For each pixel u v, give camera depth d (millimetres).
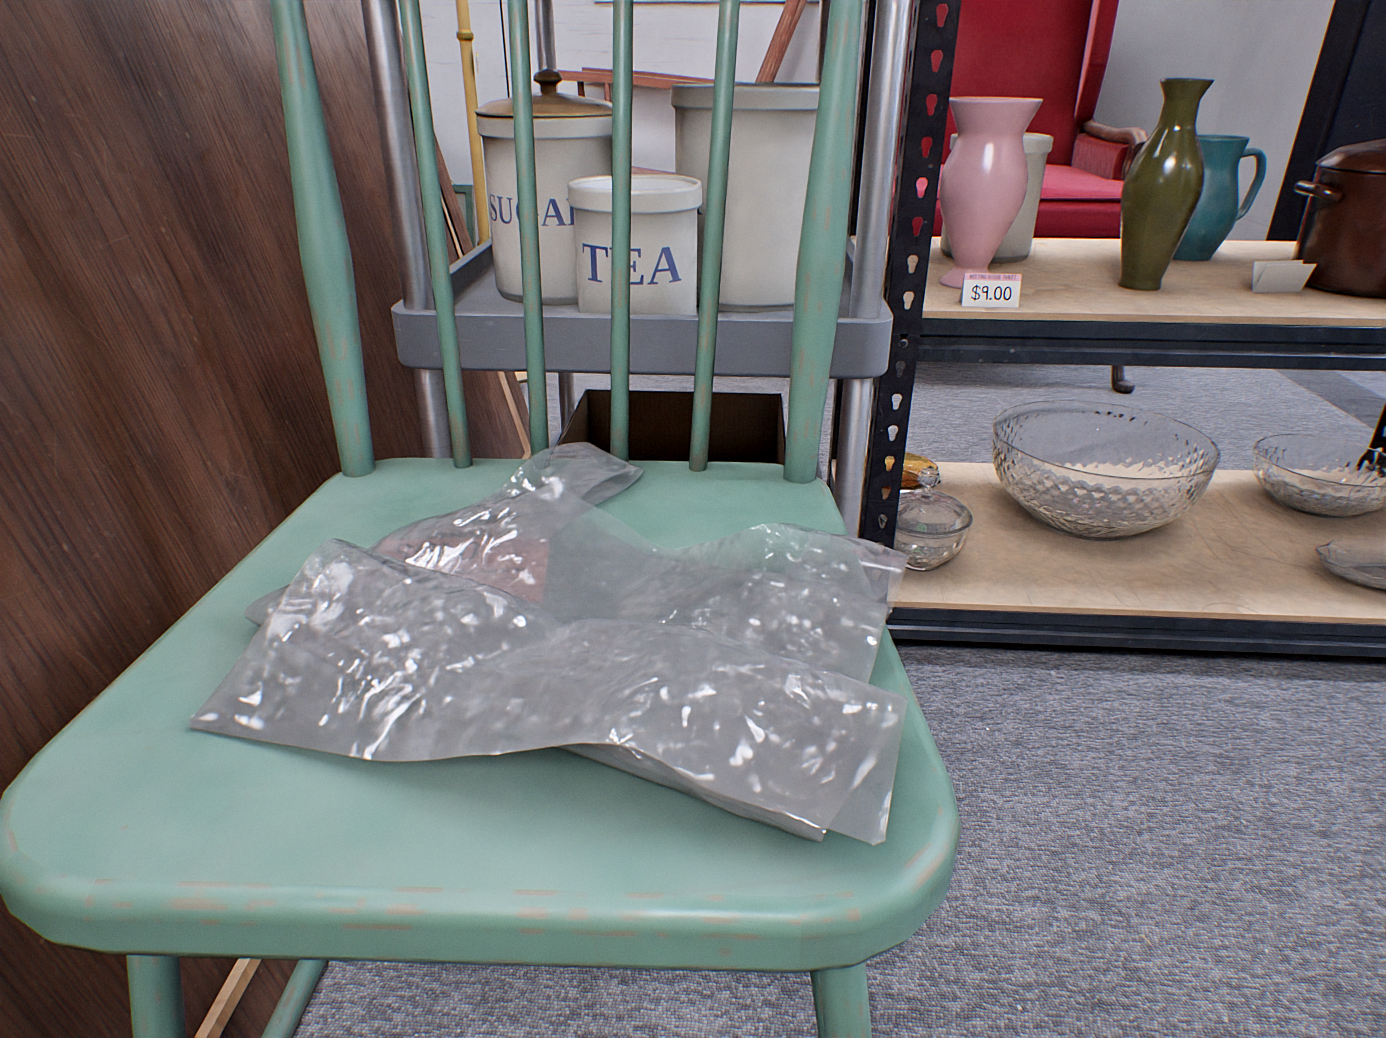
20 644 557
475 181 2084
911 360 1001
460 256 1428
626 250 602
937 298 1023
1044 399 2119
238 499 788
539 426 634
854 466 791
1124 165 2129
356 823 346
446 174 1443
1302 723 1090
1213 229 1174
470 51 1965
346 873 325
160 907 317
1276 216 2299
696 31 2625
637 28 2631
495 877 323
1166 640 1147
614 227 599
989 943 819
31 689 559
